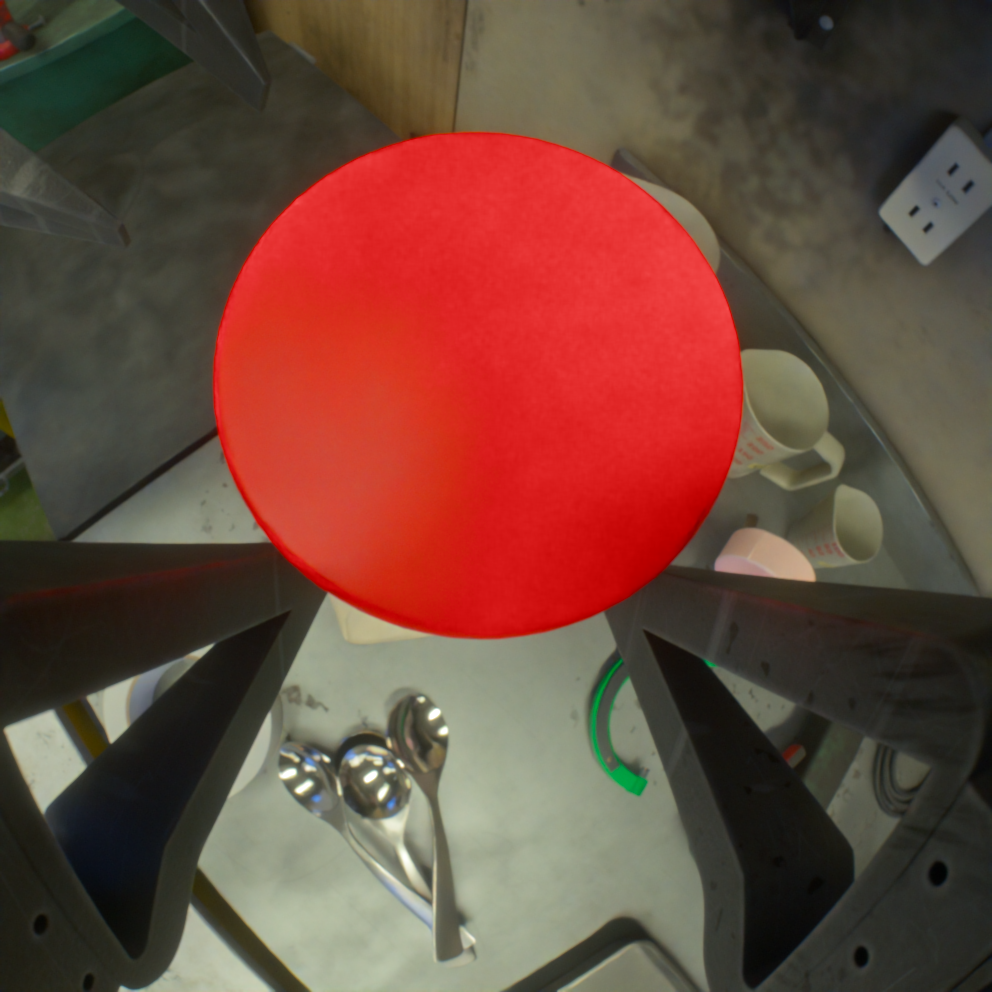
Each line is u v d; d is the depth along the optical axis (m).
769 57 0.278
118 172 0.561
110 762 0.057
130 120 0.592
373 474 0.074
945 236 0.225
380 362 0.077
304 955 0.294
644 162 0.440
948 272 0.254
